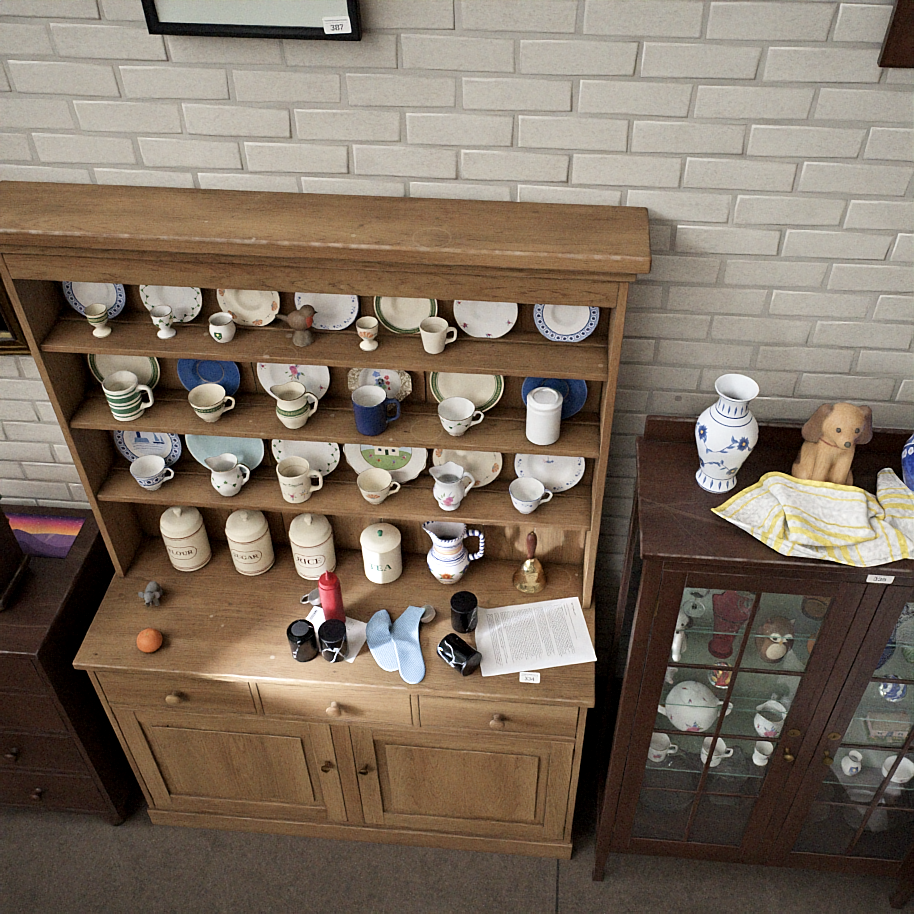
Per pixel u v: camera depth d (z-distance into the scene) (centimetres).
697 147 194.0
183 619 262.4
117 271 203.4
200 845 307.9
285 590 269.5
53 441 266.7
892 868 276.0
